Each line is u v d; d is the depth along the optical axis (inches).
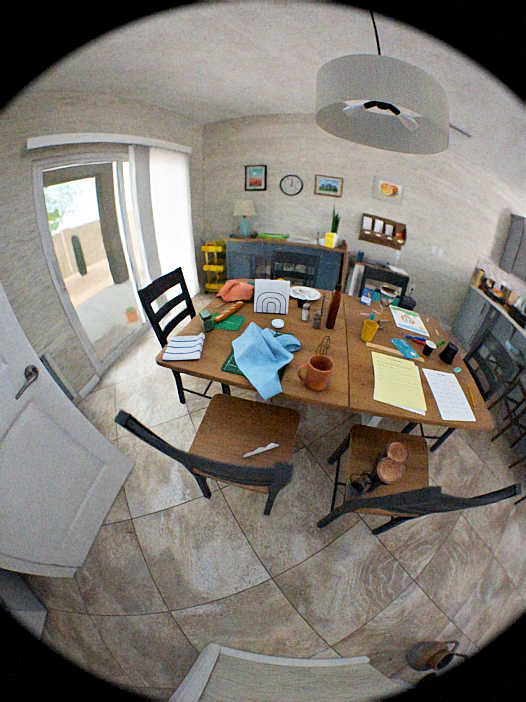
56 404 21.27
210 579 24.17
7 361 12.35
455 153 36.67
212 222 104.08
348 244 94.17
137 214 55.74
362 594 20.01
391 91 5.47
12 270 21.76
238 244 93.67
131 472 40.45
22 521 9.02
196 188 85.23
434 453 44.91
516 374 47.08
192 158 70.52
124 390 60.49
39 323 35.03
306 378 25.91
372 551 27.97
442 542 24.43
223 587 23.04
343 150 61.22
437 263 81.72
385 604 16.37
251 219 98.64
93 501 27.02
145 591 18.47
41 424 18.16
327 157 66.19
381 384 26.72
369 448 31.21
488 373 30.08
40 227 25.41
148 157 44.97
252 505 38.23
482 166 31.22
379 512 22.49
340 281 99.55
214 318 36.54
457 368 29.36
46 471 17.61
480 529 22.12
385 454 25.96
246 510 37.26
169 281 43.37
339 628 13.86
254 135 64.59
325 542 31.25
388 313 44.51
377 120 16.17
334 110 16.05
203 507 36.92
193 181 80.38
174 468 43.35
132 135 32.14
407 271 91.87
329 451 48.76
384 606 16.00
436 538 25.93
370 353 32.31
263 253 94.04
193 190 83.80
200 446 31.21
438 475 39.39
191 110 43.39
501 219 44.96
